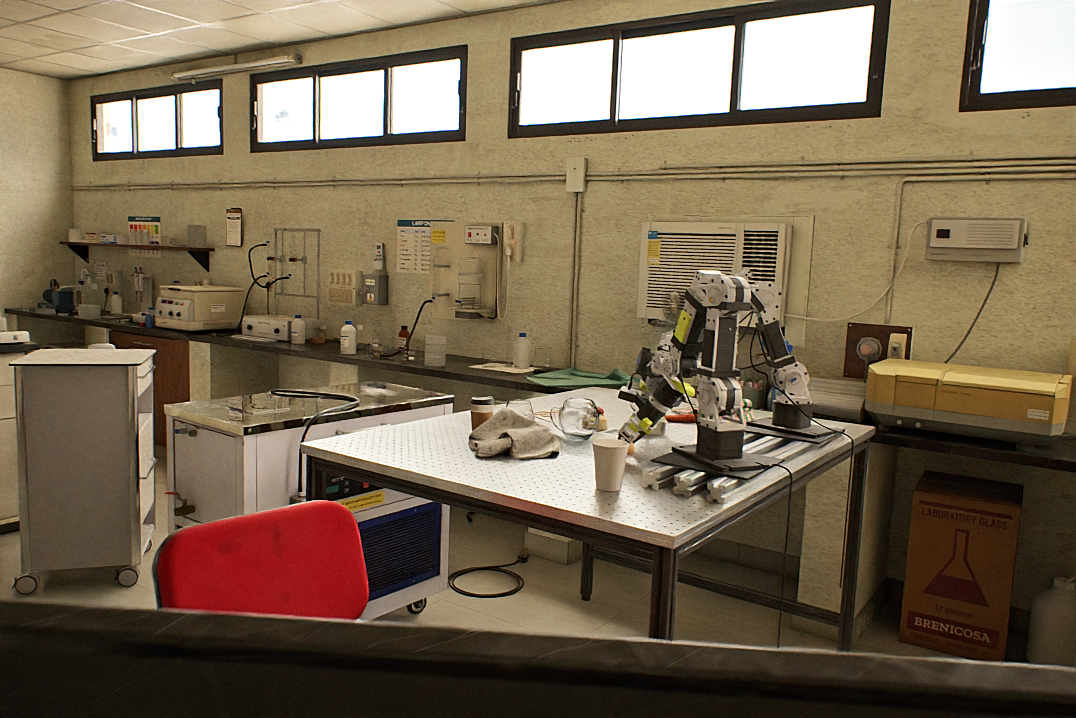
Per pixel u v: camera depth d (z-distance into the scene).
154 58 5.651
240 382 5.208
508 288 4.346
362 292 4.837
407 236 4.708
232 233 5.556
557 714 0.216
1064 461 2.557
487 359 4.442
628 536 1.563
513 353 4.363
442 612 3.128
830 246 3.412
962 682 0.211
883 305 3.316
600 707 0.216
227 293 5.332
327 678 0.220
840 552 2.992
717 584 2.945
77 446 3.128
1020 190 3.022
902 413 2.831
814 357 3.486
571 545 3.671
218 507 2.436
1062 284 2.975
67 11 4.568
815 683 0.211
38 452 3.092
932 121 3.164
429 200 4.599
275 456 2.407
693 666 0.214
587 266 4.066
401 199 4.714
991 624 2.874
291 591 1.502
